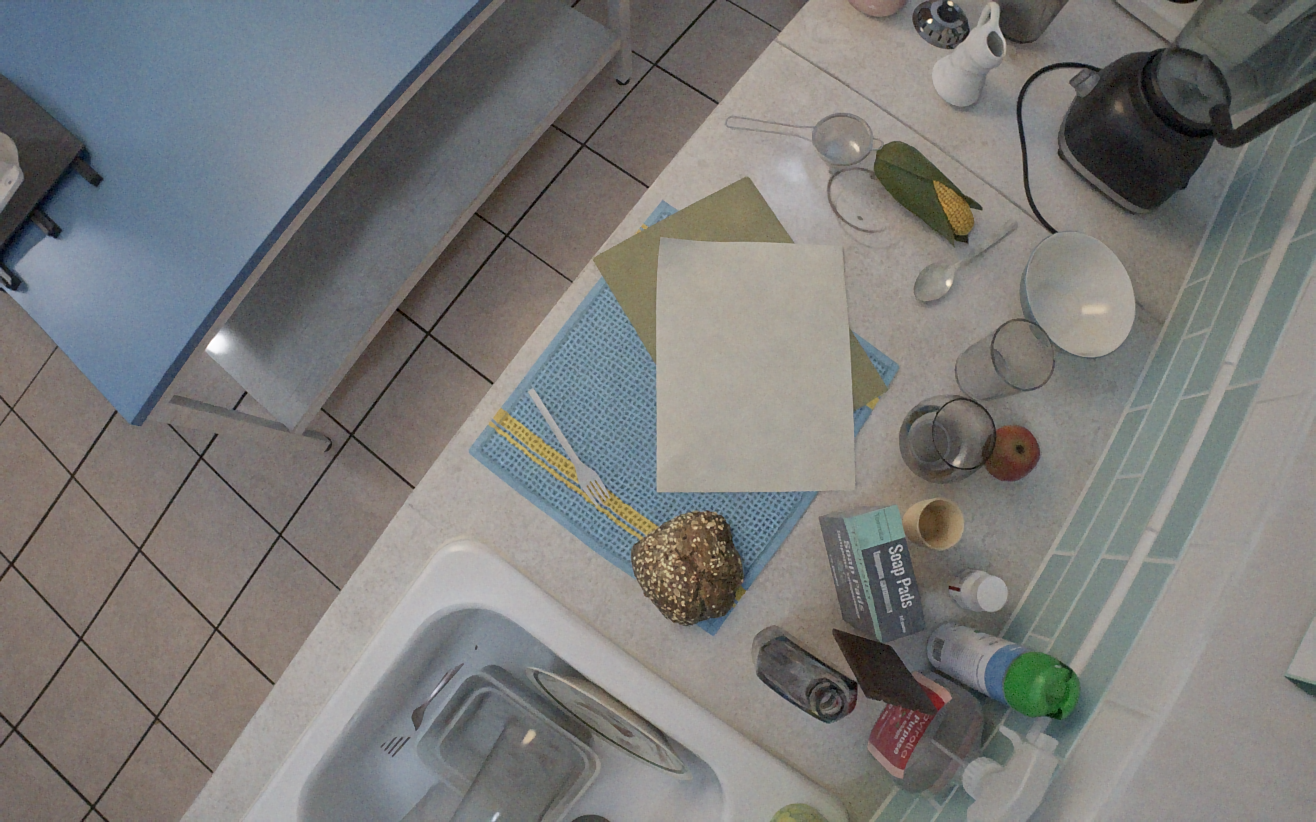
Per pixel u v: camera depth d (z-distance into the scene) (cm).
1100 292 75.4
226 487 164.4
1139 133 69.1
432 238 150.8
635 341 76.9
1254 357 57.3
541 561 73.2
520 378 76.5
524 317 171.6
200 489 164.3
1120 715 46.8
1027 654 53.4
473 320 171.5
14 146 99.0
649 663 71.3
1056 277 77.5
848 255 78.8
